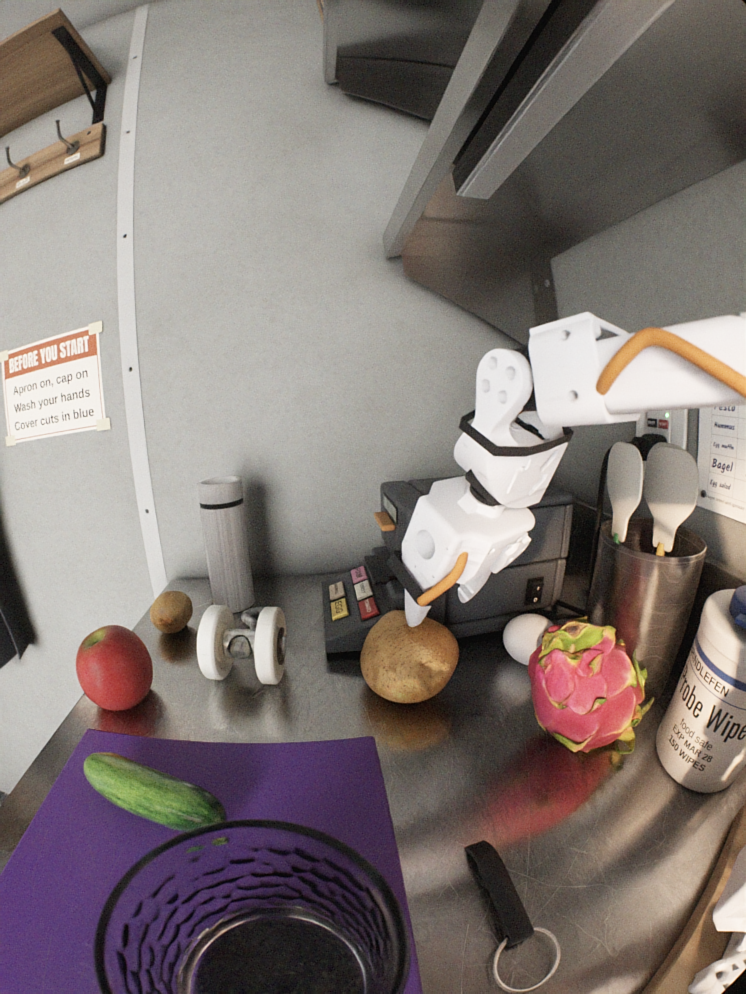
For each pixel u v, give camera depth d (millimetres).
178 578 552
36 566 574
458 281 415
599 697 140
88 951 75
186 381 494
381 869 126
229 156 425
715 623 107
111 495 535
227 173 431
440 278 417
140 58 381
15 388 513
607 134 141
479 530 161
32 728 673
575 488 396
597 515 256
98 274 472
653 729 149
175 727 254
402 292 449
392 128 396
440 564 169
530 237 367
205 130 416
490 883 101
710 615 115
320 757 207
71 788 175
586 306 323
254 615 410
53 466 535
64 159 420
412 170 262
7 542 572
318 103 395
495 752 192
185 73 391
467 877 115
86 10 312
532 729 200
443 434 481
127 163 432
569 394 104
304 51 371
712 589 162
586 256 298
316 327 468
